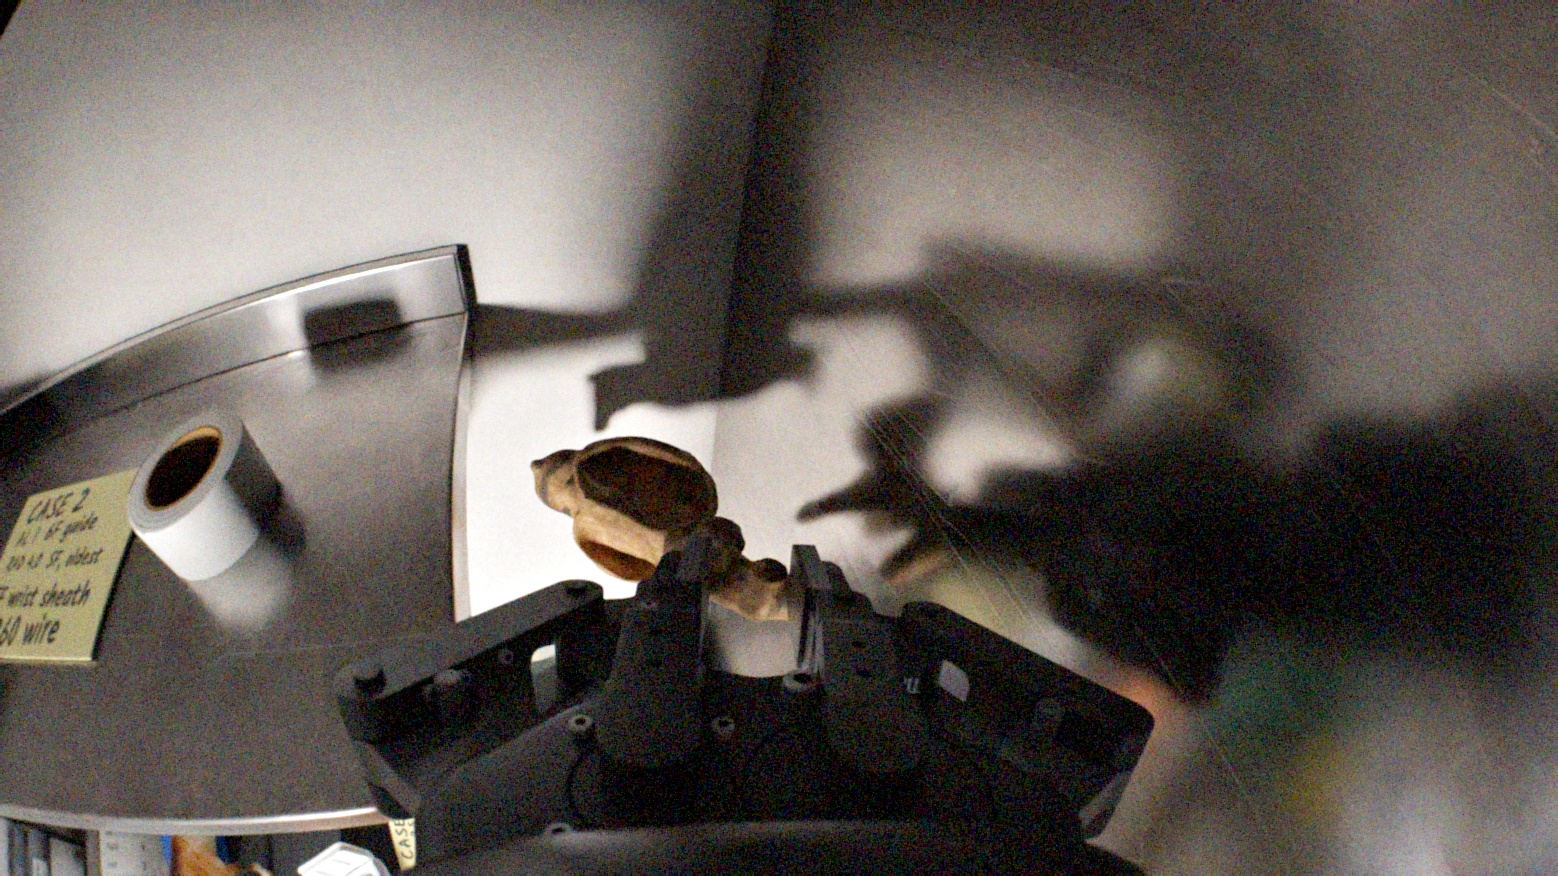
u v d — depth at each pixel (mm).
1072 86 71
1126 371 79
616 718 51
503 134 154
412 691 56
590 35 140
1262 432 58
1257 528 60
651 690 57
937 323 123
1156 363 73
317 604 95
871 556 175
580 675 95
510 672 75
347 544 109
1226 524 66
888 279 136
